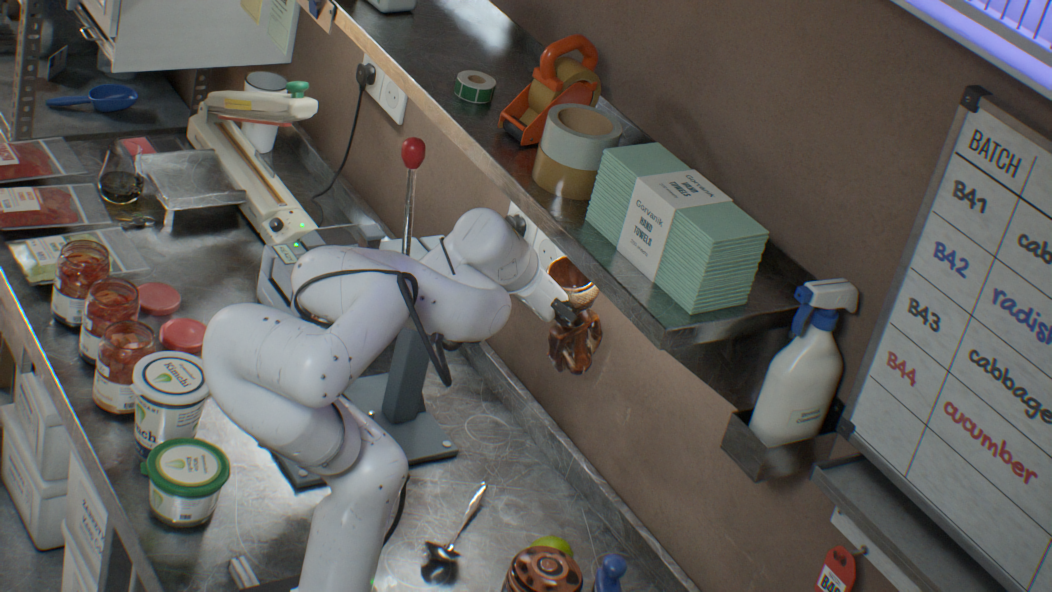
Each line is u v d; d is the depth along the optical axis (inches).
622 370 97.28
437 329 78.06
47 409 116.50
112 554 94.06
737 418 81.23
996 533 72.92
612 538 96.47
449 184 113.11
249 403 71.59
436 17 105.78
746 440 80.76
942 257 74.53
